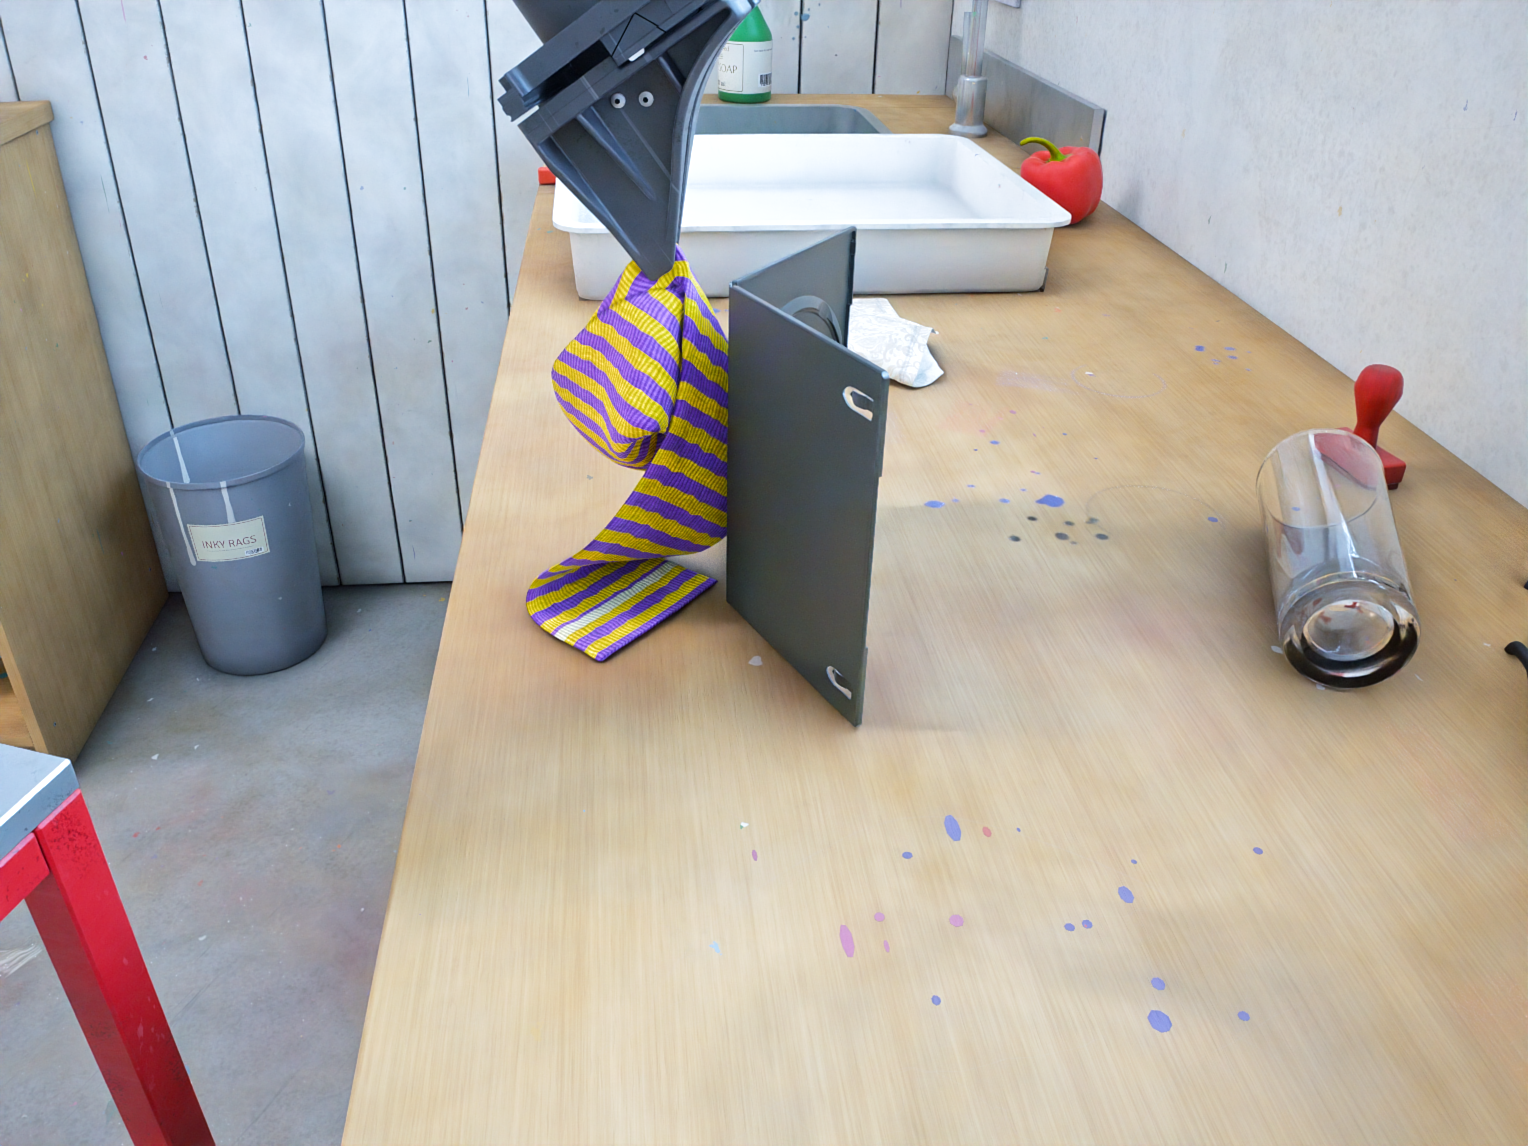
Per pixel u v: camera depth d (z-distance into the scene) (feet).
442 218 6.315
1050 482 2.285
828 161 4.069
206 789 5.774
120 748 6.017
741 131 5.713
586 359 1.785
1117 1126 1.114
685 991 1.245
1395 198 2.628
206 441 6.579
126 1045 1.761
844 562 1.542
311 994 4.744
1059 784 1.538
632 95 1.542
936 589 1.943
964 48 5.148
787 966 1.276
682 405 1.709
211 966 4.846
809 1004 1.233
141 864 5.327
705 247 3.092
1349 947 1.305
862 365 1.395
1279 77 3.076
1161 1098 1.140
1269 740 1.621
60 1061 4.419
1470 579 2.003
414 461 7.011
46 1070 4.382
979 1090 1.147
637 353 1.669
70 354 6.027
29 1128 4.169
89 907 1.644
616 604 1.866
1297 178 3.021
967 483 2.274
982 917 1.341
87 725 6.073
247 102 5.906
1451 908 1.355
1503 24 2.251
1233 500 2.237
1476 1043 1.193
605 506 2.165
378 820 5.625
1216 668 1.766
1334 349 2.899
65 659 5.862
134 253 6.218
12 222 5.445
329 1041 4.555
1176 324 3.095
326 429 6.848
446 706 1.653
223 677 6.563
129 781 5.805
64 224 5.982
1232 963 1.286
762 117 5.693
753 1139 1.098
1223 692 1.714
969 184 3.912
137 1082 1.808
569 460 2.325
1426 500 2.256
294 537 6.358
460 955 1.278
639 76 1.528
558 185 3.368
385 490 7.086
